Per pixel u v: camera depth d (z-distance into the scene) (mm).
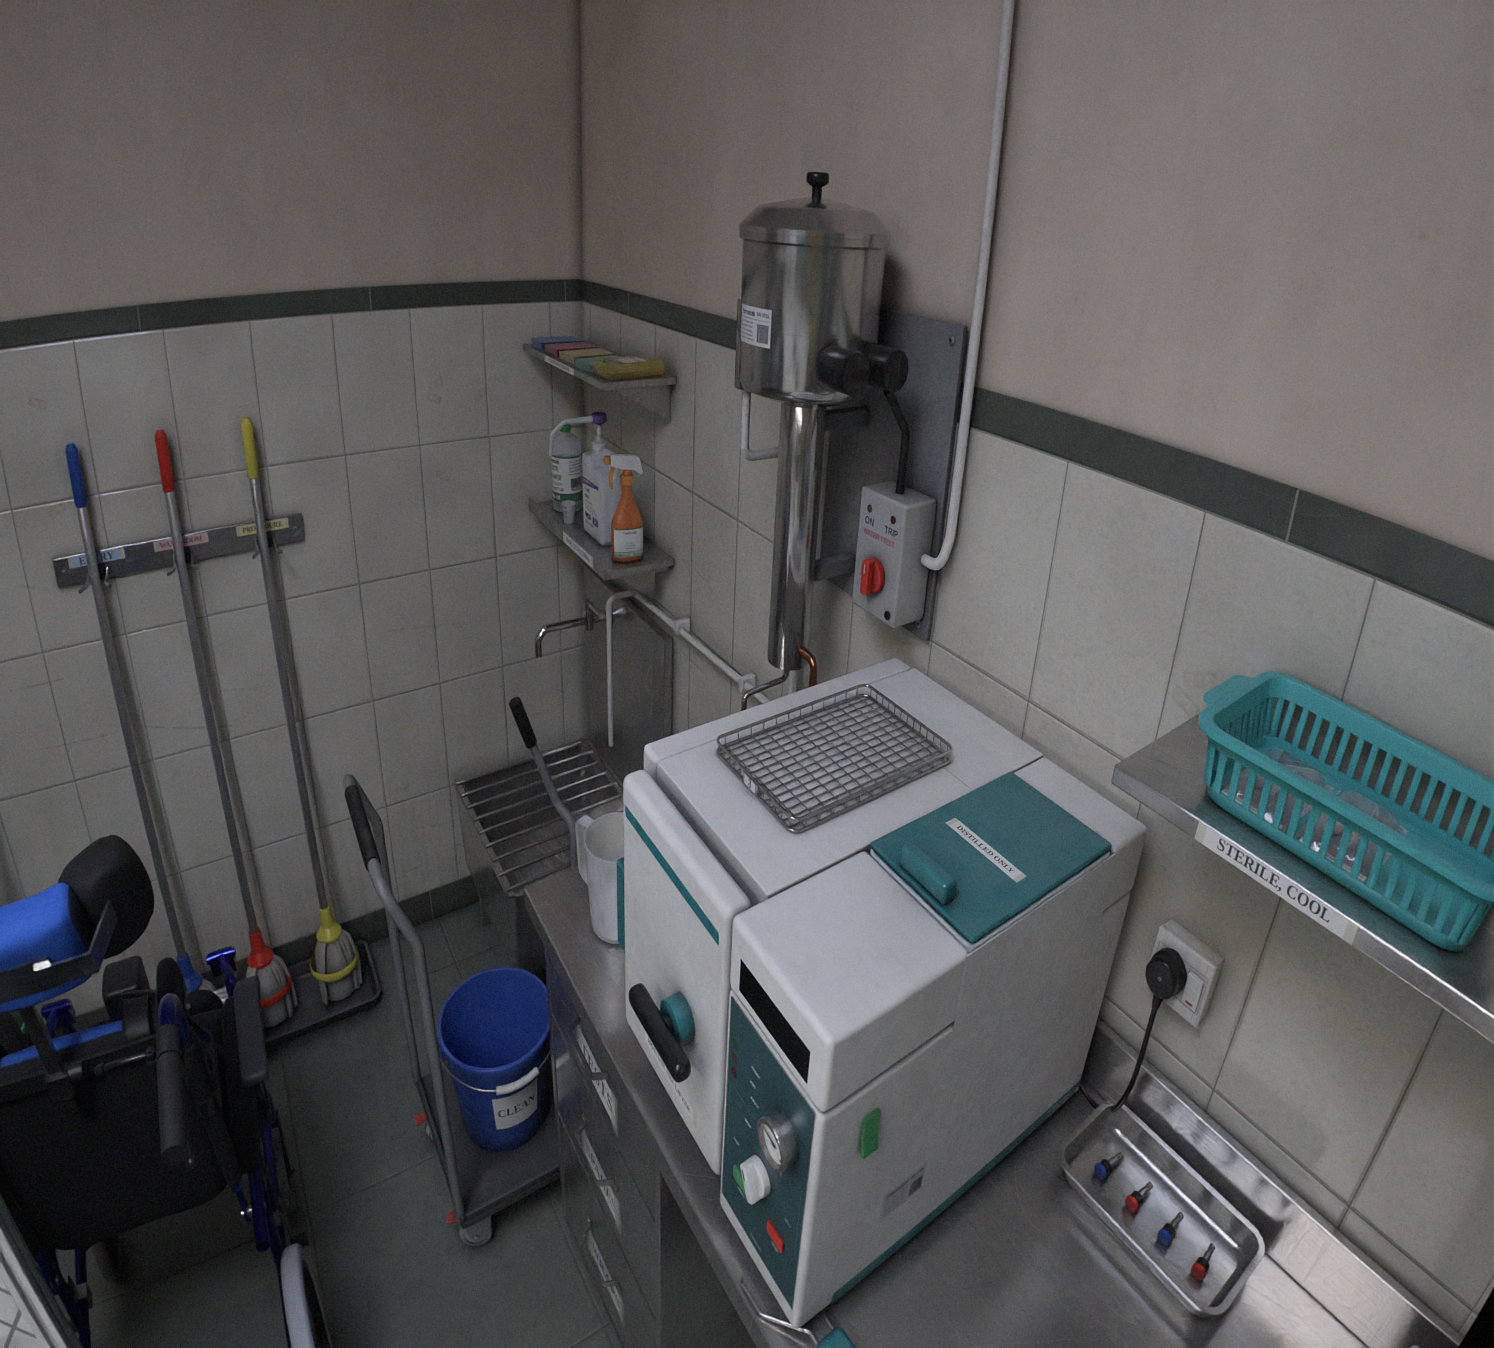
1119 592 1056
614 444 2312
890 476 1372
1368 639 802
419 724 2458
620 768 2560
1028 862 931
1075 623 1121
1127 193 964
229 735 2147
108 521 1840
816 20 1375
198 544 1964
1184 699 998
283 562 2106
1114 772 846
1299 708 875
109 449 1800
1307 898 684
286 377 1985
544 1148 1884
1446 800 724
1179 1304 910
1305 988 902
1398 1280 813
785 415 1308
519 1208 1909
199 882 2205
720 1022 919
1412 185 701
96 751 1958
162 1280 1652
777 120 1507
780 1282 887
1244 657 924
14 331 1619
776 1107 832
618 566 2041
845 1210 847
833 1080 750
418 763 2492
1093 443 1056
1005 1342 885
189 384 1863
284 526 2072
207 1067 1214
